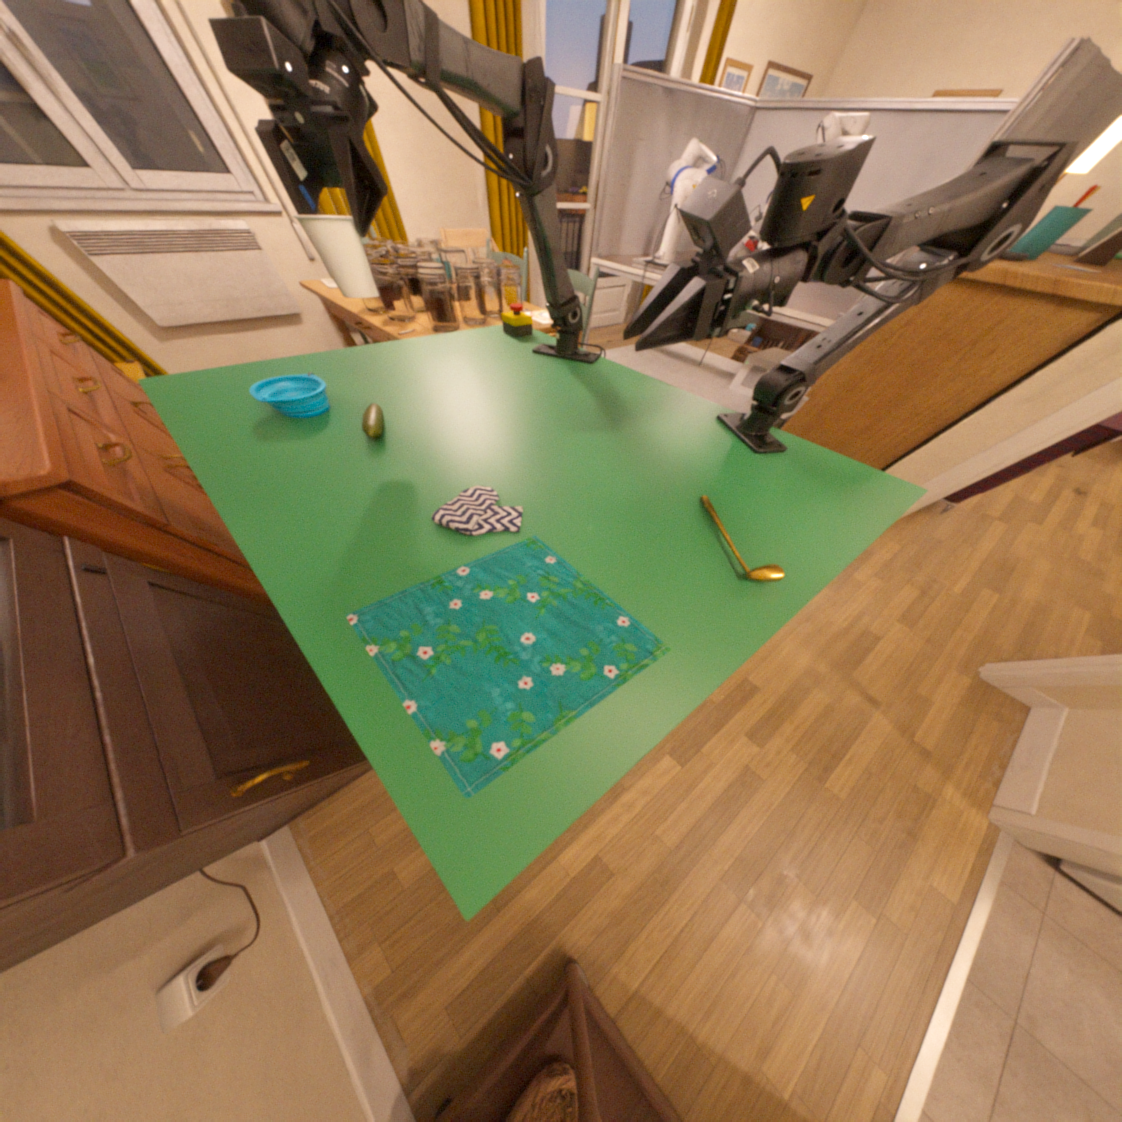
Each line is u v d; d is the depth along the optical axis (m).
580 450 0.597
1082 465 2.287
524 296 1.787
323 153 0.397
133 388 1.220
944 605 1.443
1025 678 1.124
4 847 0.247
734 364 2.525
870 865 0.878
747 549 0.466
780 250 0.342
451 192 2.029
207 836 0.425
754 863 0.867
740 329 3.489
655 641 0.367
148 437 0.975
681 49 2.090
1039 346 0.727
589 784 0.280
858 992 0.739
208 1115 0.447
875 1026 0.711
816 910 0.818
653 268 1.726
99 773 0.327
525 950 0.749
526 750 0.293
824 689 1.173
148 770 0.361
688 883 0.835
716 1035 0.691
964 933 0.807
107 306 1.662
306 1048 0.574
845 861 0.880
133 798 0.331
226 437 0.558
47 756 0.305
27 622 0.379
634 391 0.763
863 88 2.688
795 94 2.693
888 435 1.014
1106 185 1.893
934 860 0.893
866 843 0.907
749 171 0.286
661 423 0.677
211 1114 0.450
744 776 0.990
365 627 0.357
